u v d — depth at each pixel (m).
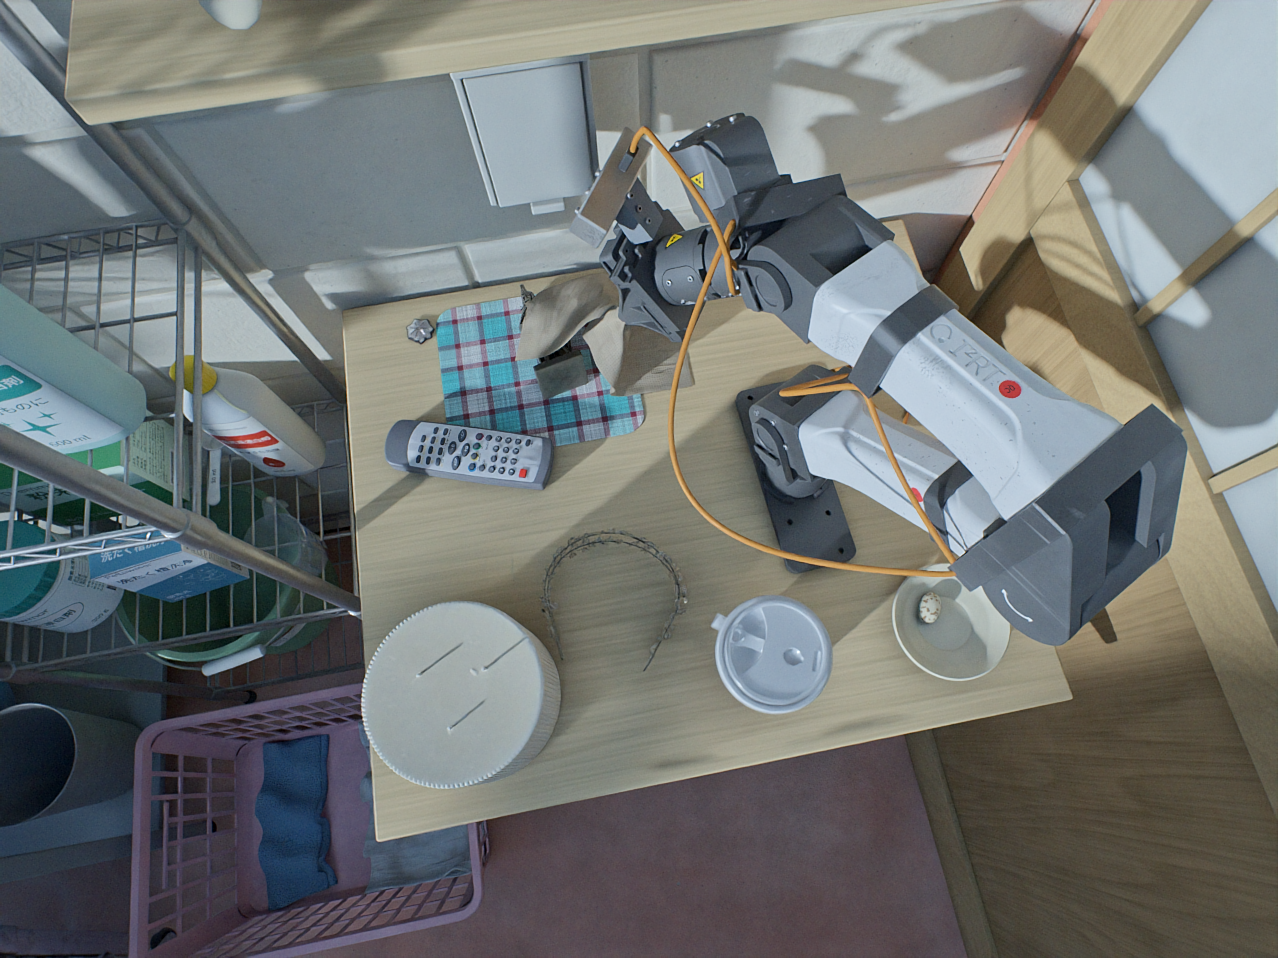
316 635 1.291
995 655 0.686
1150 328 0.621
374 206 0.706
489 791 0.667
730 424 0.782
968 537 0.478
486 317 0.821
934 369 0.425
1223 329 0.551
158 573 0.813
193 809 1.345
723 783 1.359
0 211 0.631
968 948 1.251
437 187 0.699
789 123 0.707
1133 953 0.801
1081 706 0.814
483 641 0.611
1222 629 0.587
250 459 0.893
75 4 0.390
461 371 0.800
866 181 0.814
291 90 0.389
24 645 0.911
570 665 0.703
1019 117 0.758
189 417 0.789
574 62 0.495
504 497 0.756
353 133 0.625
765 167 0.497
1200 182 0.548
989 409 0.410
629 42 0.400
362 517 0.749
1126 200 0.622
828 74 0.661
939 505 0.496
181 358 0.606
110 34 0.383
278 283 0.782
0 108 0.546
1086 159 0.650
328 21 0.386
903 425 0.562
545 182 0.591
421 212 0.725
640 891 1.303
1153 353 0.617
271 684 1.305
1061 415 0.402
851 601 0.722
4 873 0.900
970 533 0.473
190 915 1.291
